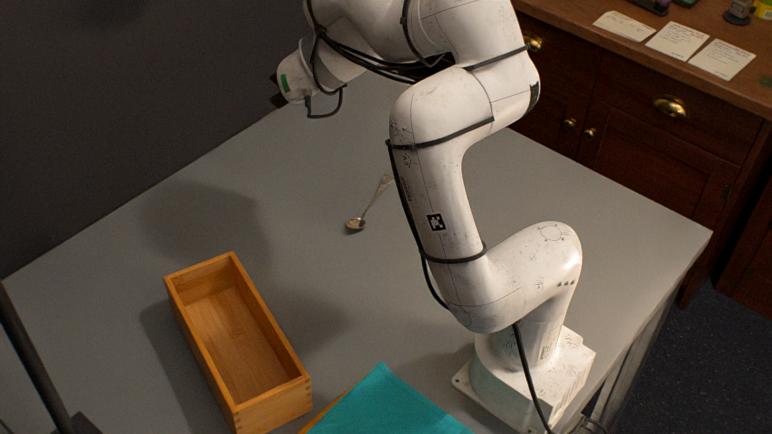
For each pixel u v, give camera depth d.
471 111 0.746
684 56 1.861
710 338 2.207
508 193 1.306
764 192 2.050
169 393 1.012
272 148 1.366
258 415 0.939
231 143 1.372
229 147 1.364
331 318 1.108
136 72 1.147
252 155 1.351
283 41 1.370
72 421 0.966
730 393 2.080
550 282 0.828
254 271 1.165
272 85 1.404
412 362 1.060
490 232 1.240
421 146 0.733
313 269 1.171
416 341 1.085
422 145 0.732
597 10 2.004
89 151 1.149
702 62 1.845
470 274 0.772
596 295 1.155
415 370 1.051
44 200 1.127
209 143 1.346
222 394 0.926
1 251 1.111
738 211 2.114
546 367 0.968
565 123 2.151
